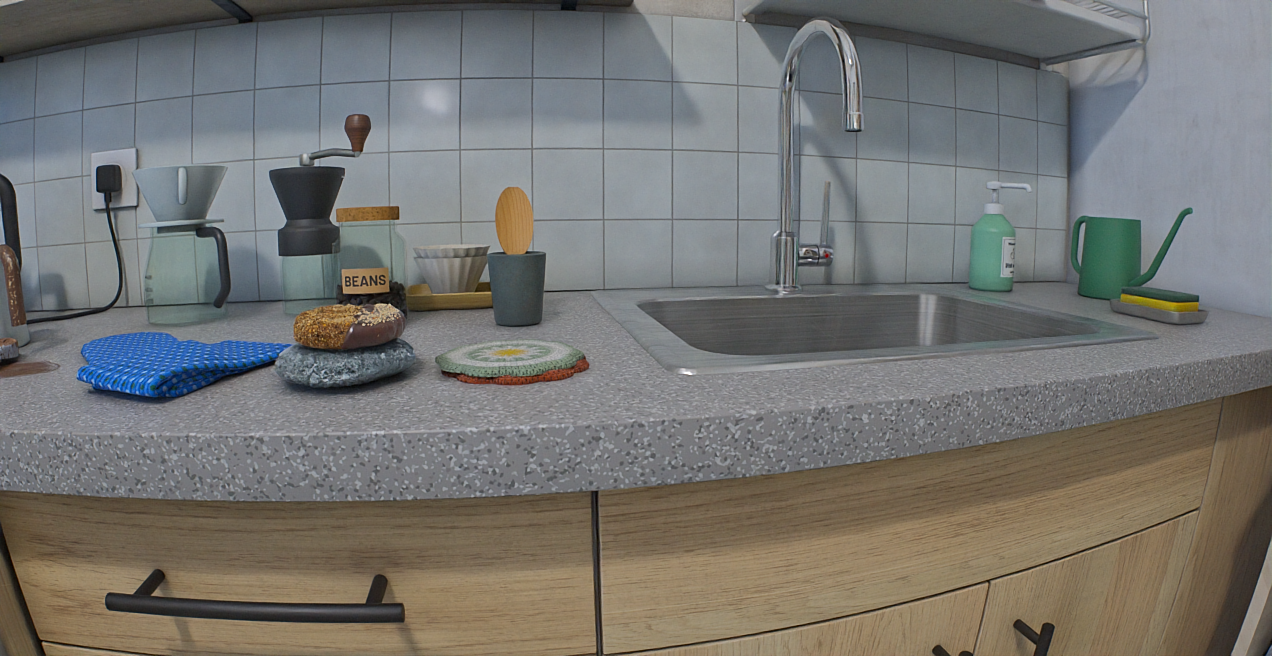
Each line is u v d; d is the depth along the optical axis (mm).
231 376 424
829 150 972
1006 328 761
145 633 345
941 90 997
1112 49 875
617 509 399
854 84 679
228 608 316
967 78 1005
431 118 848
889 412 383
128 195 759
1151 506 520
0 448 273
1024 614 499
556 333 602
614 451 351
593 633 410
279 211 823
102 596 335
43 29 630
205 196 645
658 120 913
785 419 369
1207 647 613
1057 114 1056
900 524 447
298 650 370
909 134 996
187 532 344
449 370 432
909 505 446
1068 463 479
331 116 818
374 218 607
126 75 738
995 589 483
